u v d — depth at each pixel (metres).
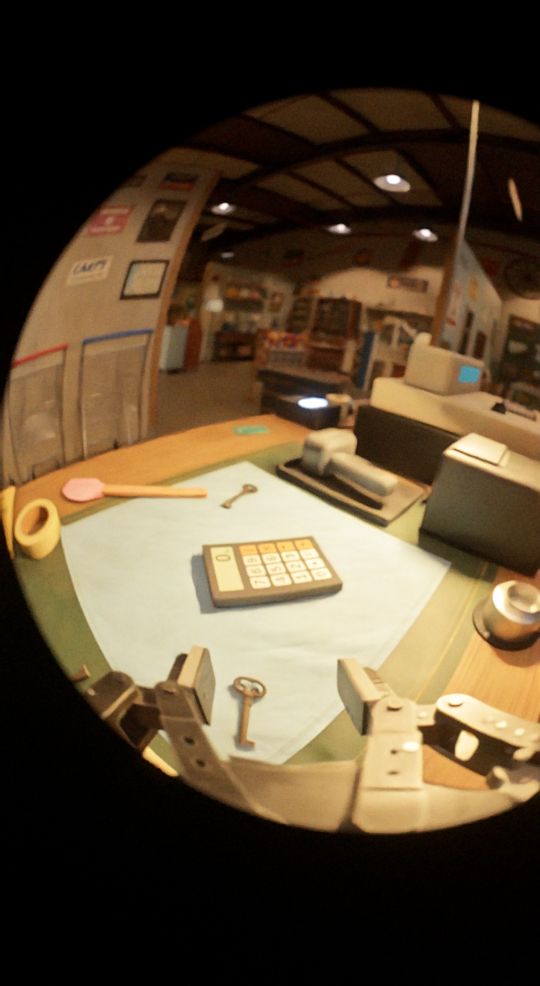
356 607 0.291
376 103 1.164
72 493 0.266
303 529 0.397
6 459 0.598
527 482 0.362
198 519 0.354
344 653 0.233
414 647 0.253
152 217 1.121
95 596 0.168
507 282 5.660
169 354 4.583
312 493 0.491
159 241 1.387
